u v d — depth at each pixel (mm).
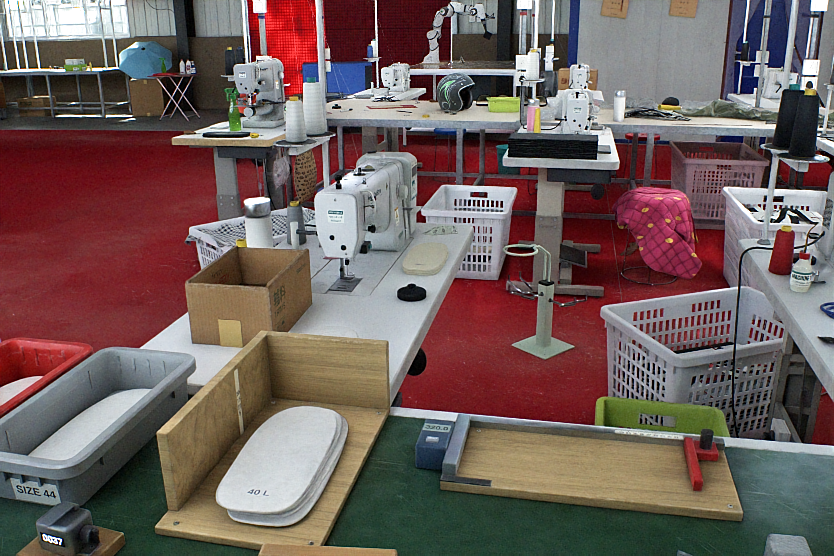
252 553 903
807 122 1790
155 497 1011
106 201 6118
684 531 932
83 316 3695
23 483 977
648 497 976
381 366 1191
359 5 11576
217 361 1443
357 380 1208
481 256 4120
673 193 4026
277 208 5094
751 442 1126
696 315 2808
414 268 1918
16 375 1330
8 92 13352
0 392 1252
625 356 2590
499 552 902
